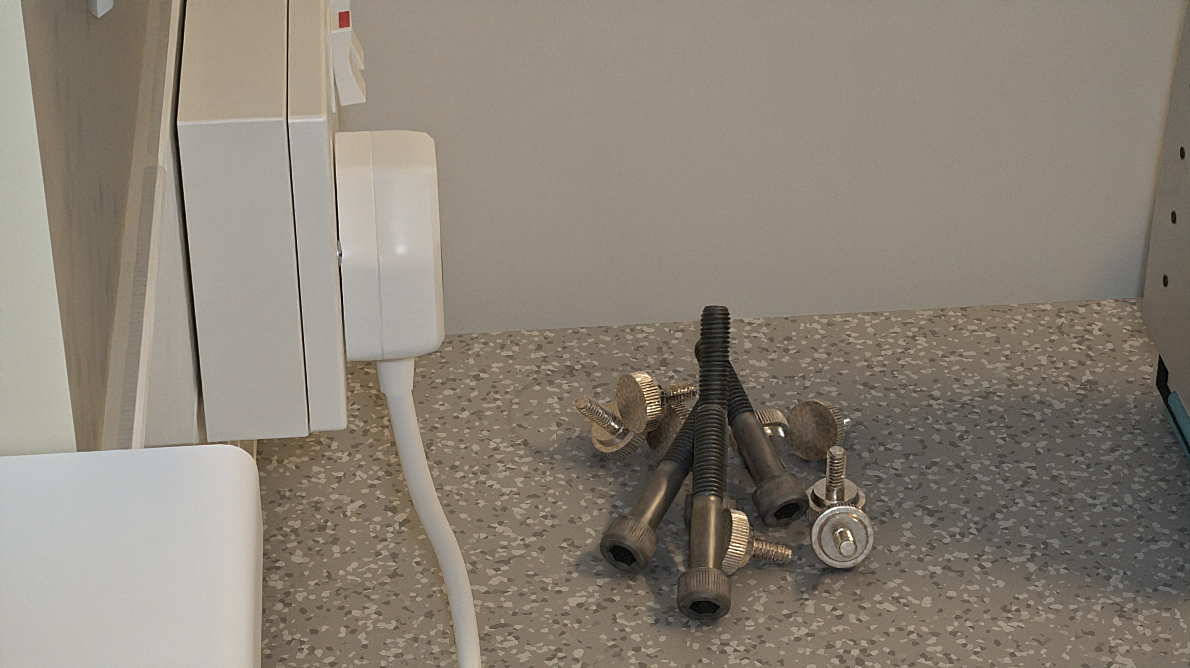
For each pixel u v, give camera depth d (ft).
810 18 3.173
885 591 2.821
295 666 2.726
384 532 2.917
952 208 3.317
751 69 3.200
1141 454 3.028
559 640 2.758
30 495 1.518
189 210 2.138
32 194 1.473
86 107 1.708
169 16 2.209
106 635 1.411
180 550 1.473
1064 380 3.156
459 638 2.634
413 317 2.260
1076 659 2.724
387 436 3.071
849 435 3.065
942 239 3.338
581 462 3.024
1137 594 2.813
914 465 3.014
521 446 3.052
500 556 2.878
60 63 1.580
